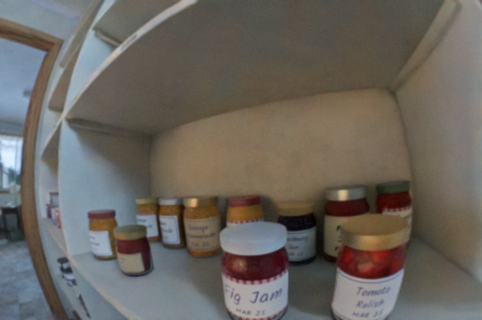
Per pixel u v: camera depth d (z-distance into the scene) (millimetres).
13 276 554
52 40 632
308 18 143
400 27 112
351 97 314
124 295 176
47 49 653
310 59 222
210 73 256
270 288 135
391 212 203
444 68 97
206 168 455
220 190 434
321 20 142
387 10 96
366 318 85
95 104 278
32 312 364
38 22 465
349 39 165
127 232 242
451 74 87
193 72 247
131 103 313
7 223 1468
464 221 83
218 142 444
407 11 83
